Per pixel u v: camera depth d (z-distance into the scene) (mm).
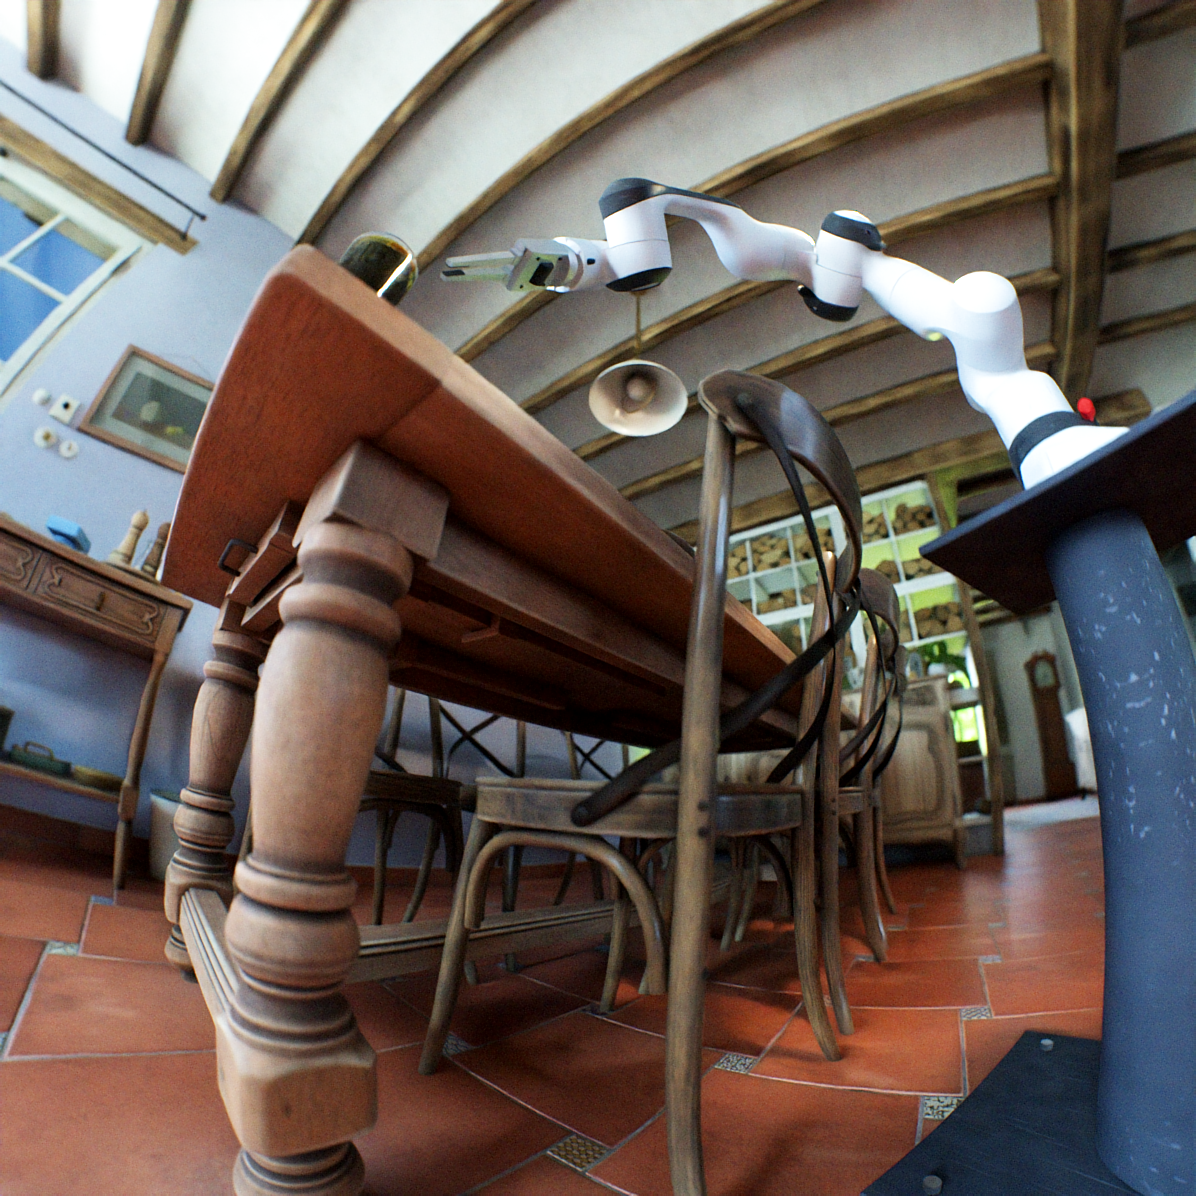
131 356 1081
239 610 700
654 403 1850
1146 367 1752
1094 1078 219
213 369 1382
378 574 386
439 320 2305
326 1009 244
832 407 2743
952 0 640
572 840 443
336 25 831
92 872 659
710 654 432
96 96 712
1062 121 804
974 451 2686
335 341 288
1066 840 1722
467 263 472
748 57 1040
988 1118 235
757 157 1410
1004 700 5511
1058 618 4934
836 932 659
